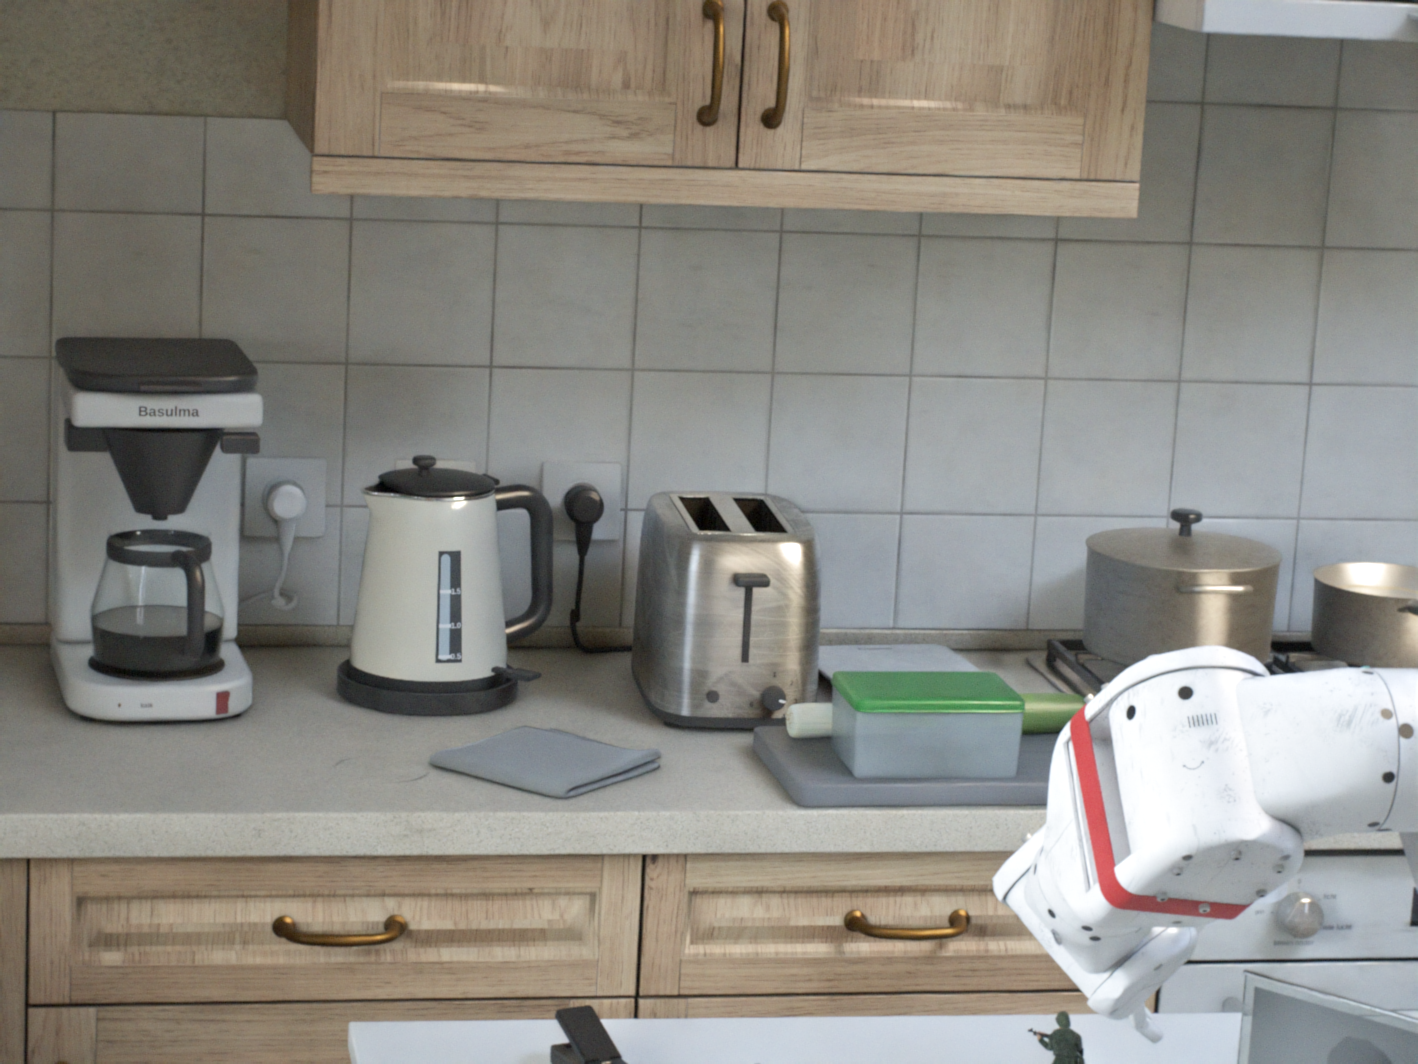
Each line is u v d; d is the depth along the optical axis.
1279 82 3.739
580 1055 2.922
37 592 3.605
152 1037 3.134
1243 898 2.194
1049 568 3.810
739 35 3.281
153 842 3.069
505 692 3.469
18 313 3.540
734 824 3.168
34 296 3.539
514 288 3.630
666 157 3.293
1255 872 2.158
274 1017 3.152
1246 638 3.590
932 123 3.335
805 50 3.296
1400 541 3.881
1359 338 3.820
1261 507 3.841
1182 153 3.736
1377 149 3.776
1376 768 2.131
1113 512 3.809
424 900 3.163
